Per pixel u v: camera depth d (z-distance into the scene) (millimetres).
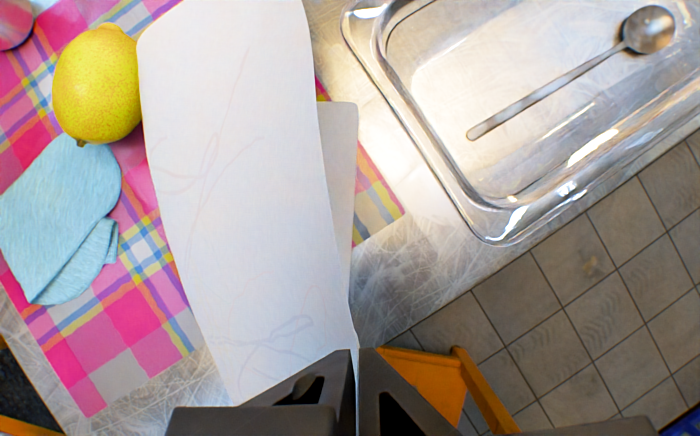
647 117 340
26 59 356
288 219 183
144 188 356
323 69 348
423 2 343
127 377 366
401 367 1068
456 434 95
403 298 355
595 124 342
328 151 346
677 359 1189
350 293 356
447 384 1066
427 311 355
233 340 264
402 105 348
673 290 1179
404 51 345
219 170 254
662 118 340
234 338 262
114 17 351
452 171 349
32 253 356
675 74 337
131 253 361
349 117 339
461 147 348
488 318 1204
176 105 277
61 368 369
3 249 352
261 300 225
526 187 347
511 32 341
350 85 348
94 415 371
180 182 278
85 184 356
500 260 351
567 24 339
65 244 355
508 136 346
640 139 341
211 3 272
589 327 1194
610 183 344
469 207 350
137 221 359
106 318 364
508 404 1214
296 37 212
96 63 284
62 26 353
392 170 350
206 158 263
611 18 337
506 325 1203
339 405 89
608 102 341
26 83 357
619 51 338
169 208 289
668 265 1177
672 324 1184
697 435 1102
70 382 369
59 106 289
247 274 231
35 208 352
